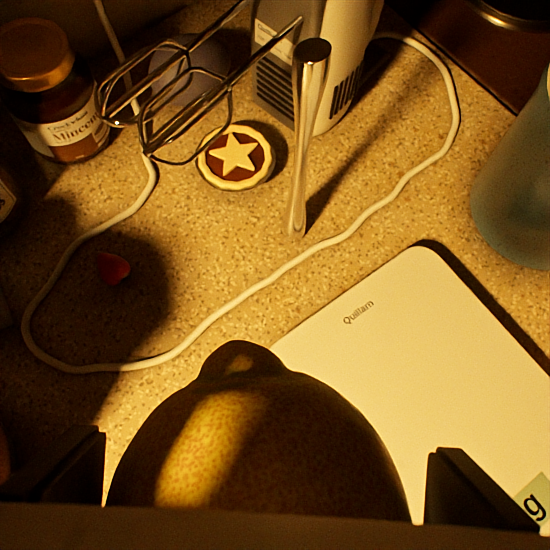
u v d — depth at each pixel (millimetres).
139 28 546
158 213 471
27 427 402
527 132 376
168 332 432
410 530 59
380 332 419
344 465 112
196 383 132
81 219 466
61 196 474
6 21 450
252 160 470
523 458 388
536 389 407
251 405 117
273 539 55
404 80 534
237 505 104
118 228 464
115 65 529
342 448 115
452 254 466
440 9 578
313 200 481
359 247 465
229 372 131
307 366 407
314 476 108
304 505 104
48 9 466
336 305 426
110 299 440
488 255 466
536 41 566
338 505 107
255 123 509
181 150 495
